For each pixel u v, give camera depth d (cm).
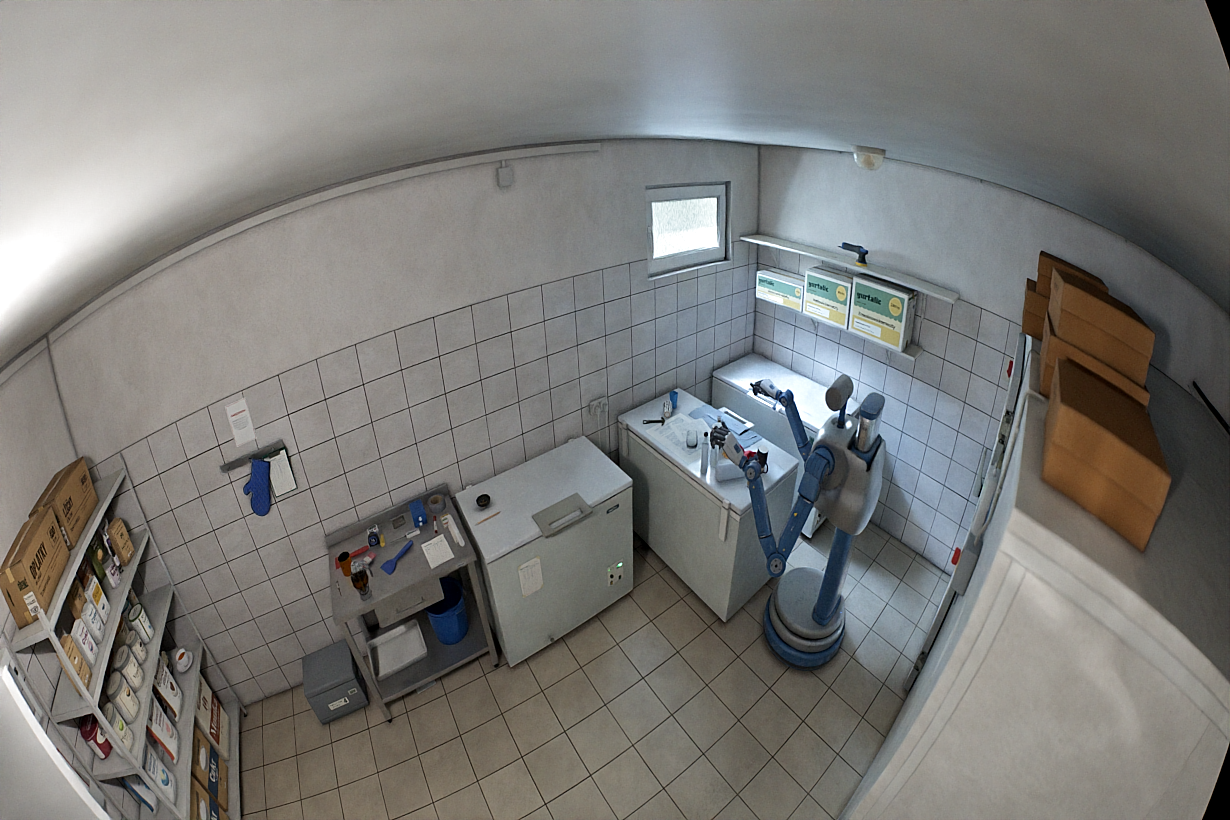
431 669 247.2
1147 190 19.0
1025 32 13.7
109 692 84.7
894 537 321.2
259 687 225.6
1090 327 62.2
